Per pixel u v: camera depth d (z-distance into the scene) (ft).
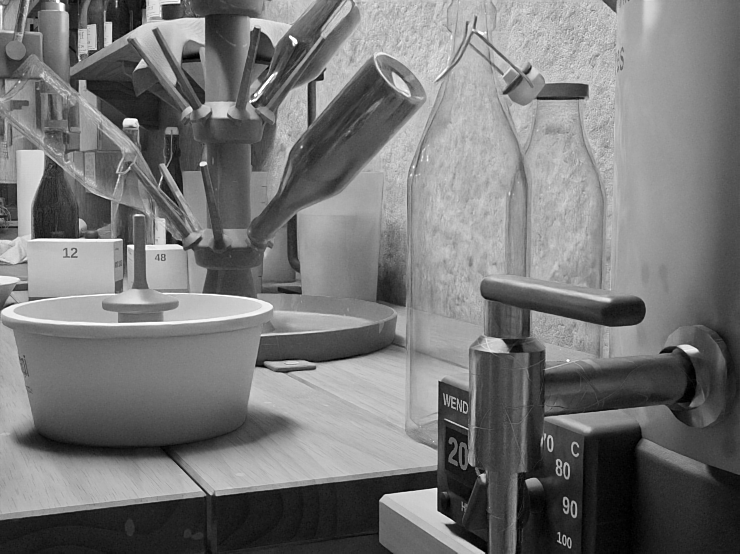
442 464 1.790
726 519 1.267
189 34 4.680
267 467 2.172
